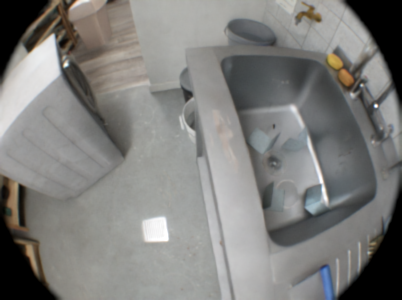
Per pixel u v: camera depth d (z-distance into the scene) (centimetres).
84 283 91.0
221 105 42.0
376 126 39.9
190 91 125.7
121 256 104.0
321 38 57.6
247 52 50.3
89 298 85.4
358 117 42.0
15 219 90.5
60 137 73.9
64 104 63.9
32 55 64.5
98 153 105.2
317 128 63.3
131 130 142.0
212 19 101.6
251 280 27.1
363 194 38.6
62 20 151.2
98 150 103.2
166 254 106.2
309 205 58.8
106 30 184.3
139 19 92.1
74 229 109.1
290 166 65.4
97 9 142.4
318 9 50.1
